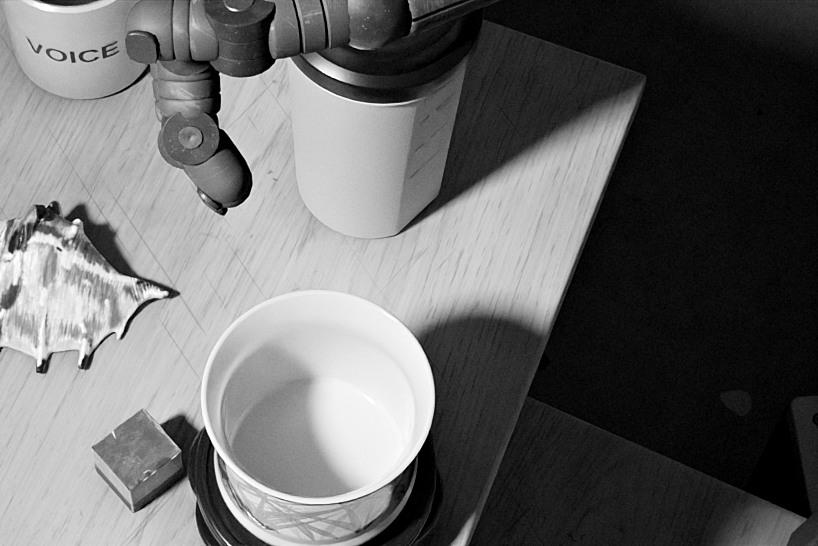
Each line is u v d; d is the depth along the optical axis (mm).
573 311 1983
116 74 1183
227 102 1205
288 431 1070
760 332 1983
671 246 2018
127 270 1155
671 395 1951
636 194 2041
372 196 1122
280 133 1197
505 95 1215
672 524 1414
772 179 2055
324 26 705
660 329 1979
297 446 1066
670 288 1999
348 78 1015
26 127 1191
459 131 1204
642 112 2081
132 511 1092
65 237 1123
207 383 991
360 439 1070
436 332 1148
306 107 1070
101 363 1131
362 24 706
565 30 2118
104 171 1181
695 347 1973
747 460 1926
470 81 1218
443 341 1146
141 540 1089
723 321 1986
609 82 1223
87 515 1093
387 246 1169
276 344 1035
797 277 2010
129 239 1164
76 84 1181
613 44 2114
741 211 2038
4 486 1098
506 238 1175
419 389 1003
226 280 1156
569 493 1420
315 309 1020
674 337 1976
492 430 1125
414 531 1058
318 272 1160
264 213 1175
